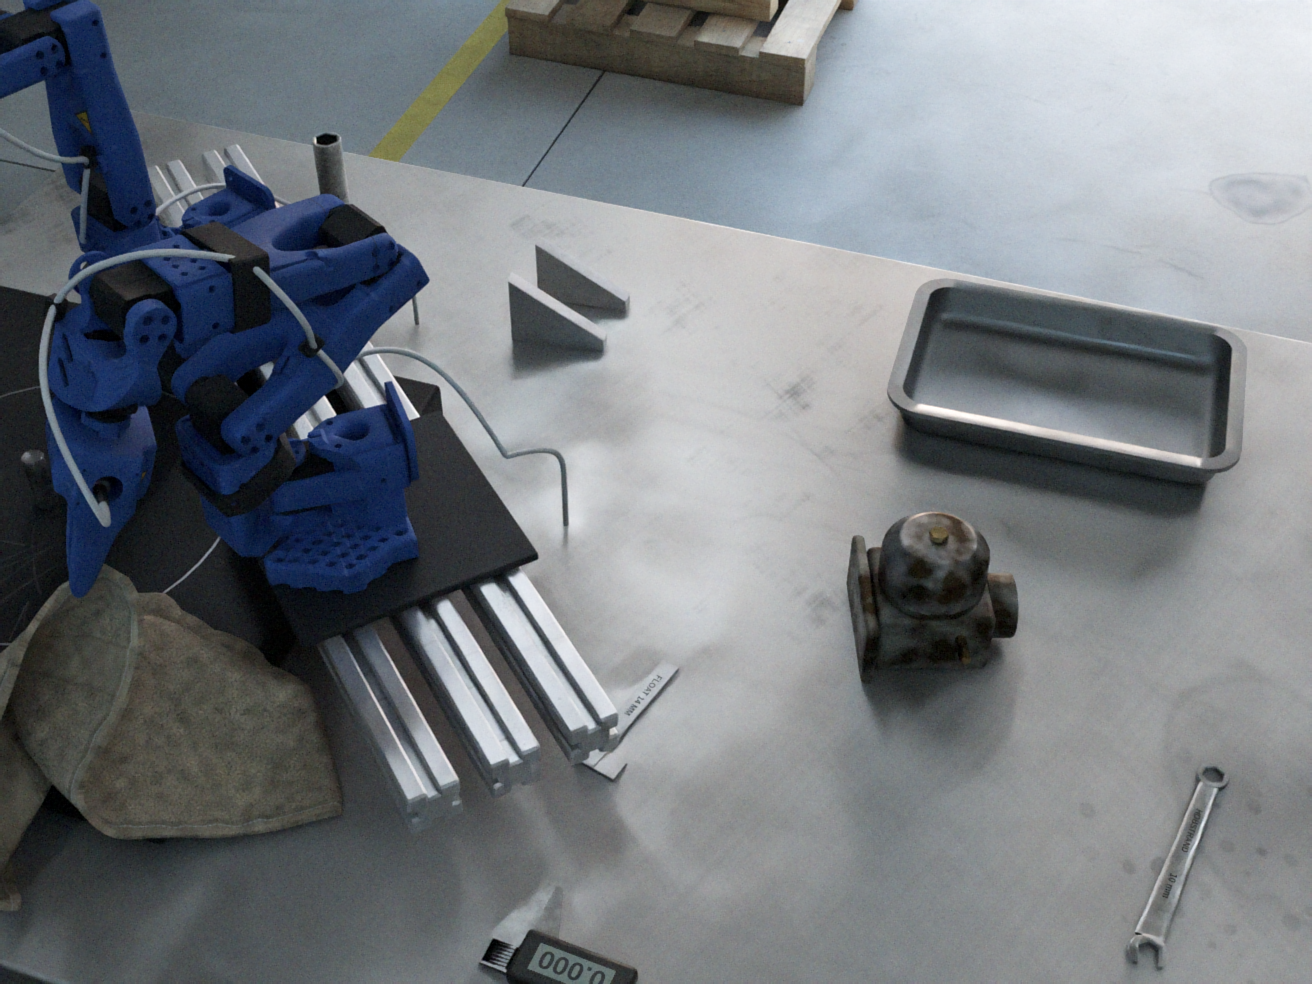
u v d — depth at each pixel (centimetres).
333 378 88.2
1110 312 120.7
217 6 338.3
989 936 86.6
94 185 101.8
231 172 111.6
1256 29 335.9
